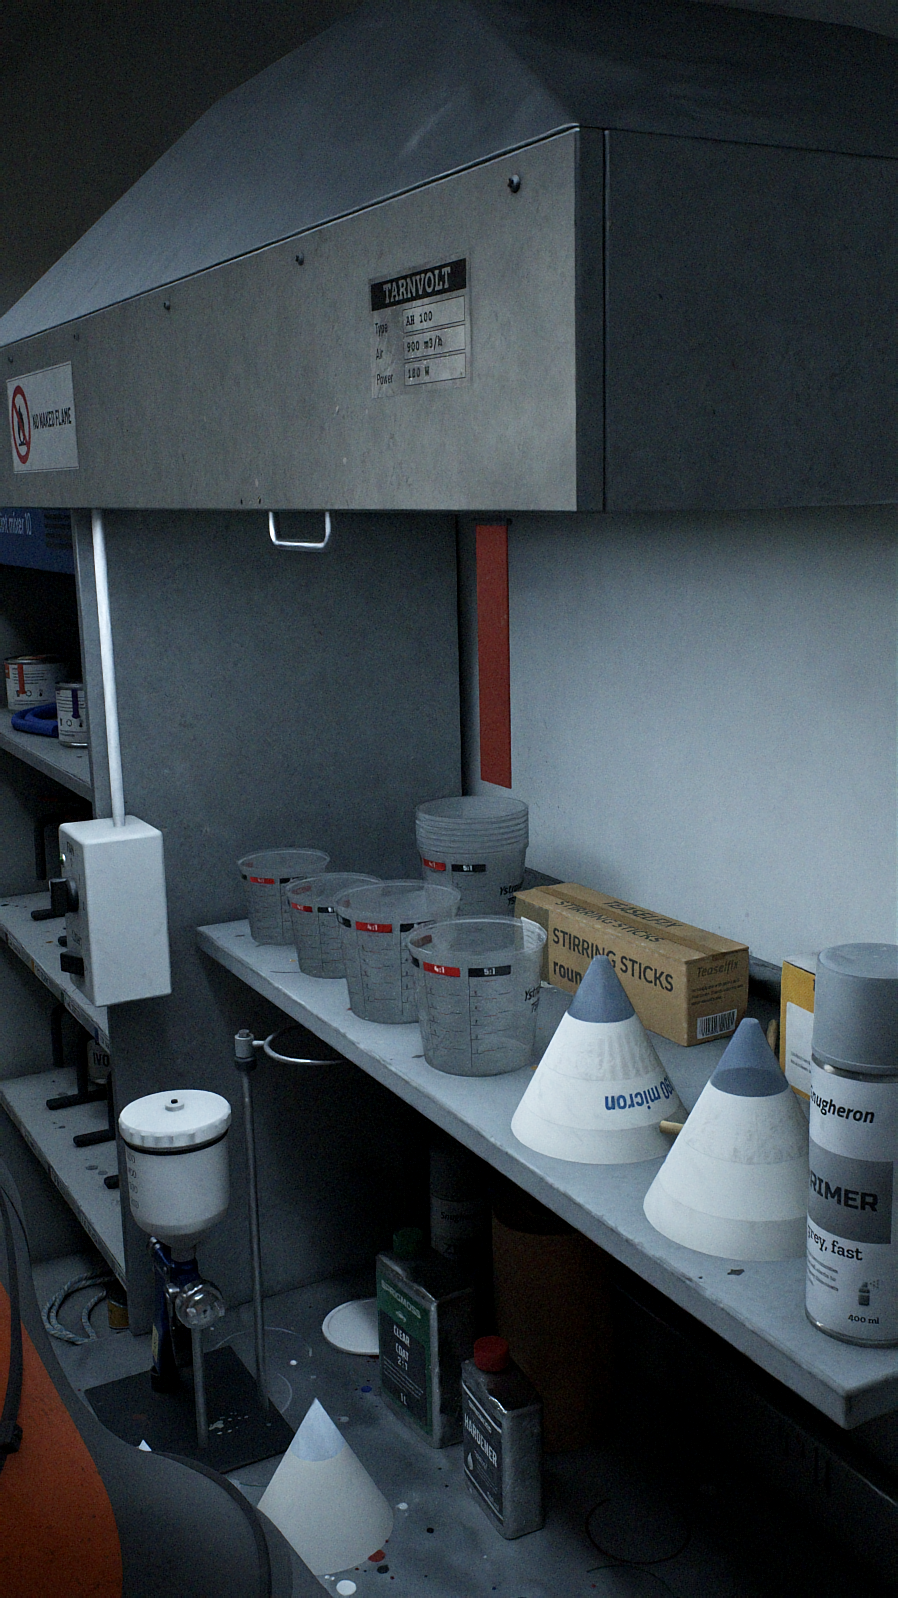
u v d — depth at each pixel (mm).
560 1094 1050
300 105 898
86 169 2833
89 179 2825
